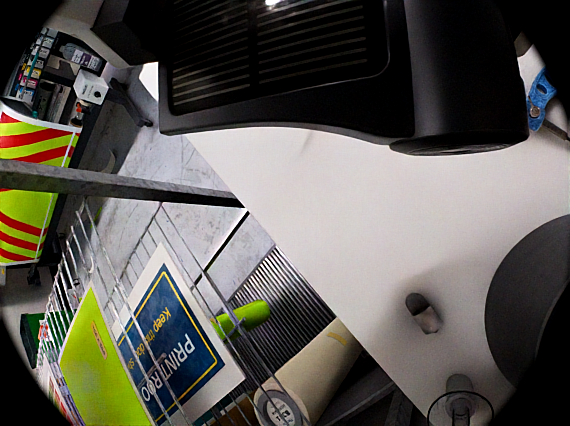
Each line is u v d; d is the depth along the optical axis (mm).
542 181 156
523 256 149
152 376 517
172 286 489
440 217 191
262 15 53
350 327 221
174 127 65
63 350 443
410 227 201
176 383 475
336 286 230
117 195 433
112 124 2302
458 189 185
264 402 423
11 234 1692
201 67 61
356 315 219
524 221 161
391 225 209
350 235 226
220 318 933
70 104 2900
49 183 336
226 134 308
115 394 329
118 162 2187
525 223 161
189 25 62
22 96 1233
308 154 251
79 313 394
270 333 1143
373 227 216
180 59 63
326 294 234
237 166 296
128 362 568
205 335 438
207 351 435
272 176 271
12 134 1331
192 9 61
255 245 1381
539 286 123
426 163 198
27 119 1338
